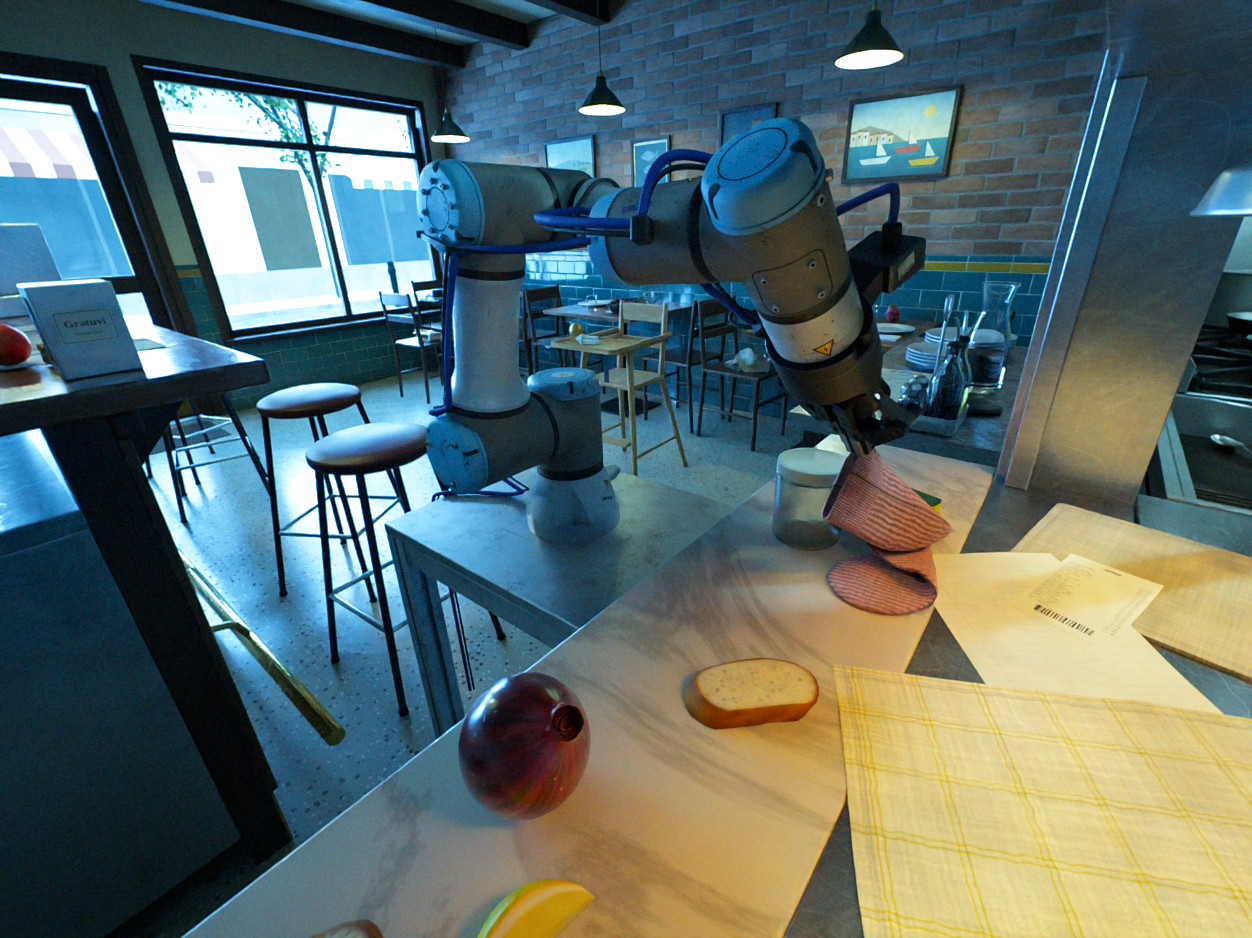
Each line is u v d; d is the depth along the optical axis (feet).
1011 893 0.918
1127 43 1.387
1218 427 3.492
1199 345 4.328
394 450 4.715
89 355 2.860
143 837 3.349
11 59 10.110
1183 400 3.552
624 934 0.882
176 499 8.655
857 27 9.373
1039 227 8.745
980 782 1.100
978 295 9.545
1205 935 0.858
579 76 13.089
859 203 1.230
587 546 2.285
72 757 2.988
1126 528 1.961
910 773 1.122
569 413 2.130
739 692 1.267
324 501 5.131
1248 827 1.008
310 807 4.367
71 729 2.957
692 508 2.570
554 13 12.899
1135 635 1.464
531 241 1.679
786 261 0.990
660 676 1.384
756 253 0.987
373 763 4.716
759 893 0.931
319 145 14.532
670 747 1.195
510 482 2.611
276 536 6.667
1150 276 1.905
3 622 2.659
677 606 1.636
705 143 11.700
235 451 11.605
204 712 3.453
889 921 0.886
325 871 0.979
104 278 12.018
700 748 1.191
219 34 12.276
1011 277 9.175
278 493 9.676
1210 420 3.504
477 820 1.057
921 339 6.205
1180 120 1.746
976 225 9.251
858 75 9.597
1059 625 1.515
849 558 1.822
